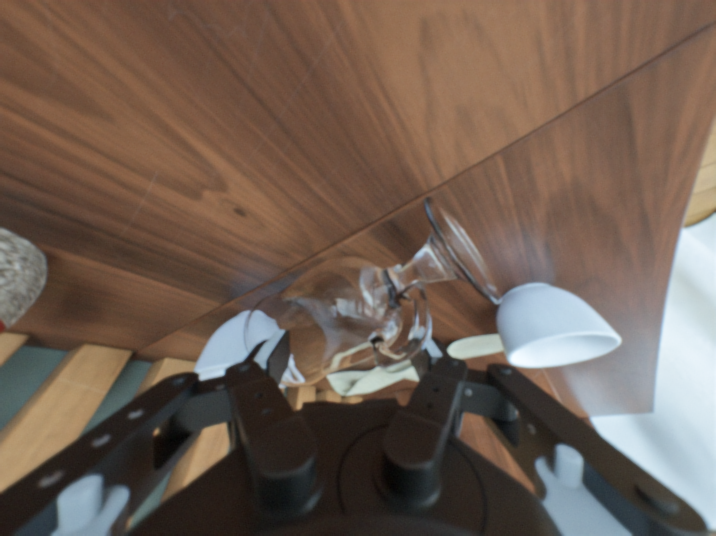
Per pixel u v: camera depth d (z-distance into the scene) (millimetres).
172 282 197
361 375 385
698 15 107
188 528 57
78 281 190
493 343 332
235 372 106
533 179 150
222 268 189
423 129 124
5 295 145
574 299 209
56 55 102
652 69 117
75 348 262
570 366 427
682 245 893
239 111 114
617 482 68
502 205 162
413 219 165
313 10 94
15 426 217
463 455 72
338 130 121
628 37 108
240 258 182
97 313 221
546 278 229
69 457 73
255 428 72
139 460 82
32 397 239
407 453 62
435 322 281
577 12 101
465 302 252
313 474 62
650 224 186
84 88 108
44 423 224
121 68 104
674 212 179
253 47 100
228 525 57
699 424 763
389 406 89
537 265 213
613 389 550
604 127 132
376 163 134
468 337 318
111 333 247
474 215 167
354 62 104
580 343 232
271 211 153
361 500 60
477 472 68
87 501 65
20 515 61
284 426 69
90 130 119
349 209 155
